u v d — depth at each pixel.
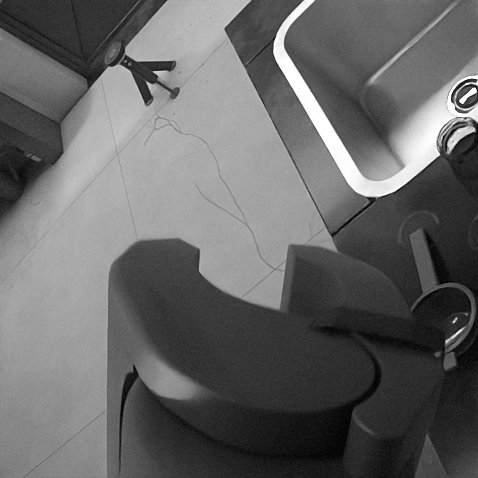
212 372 0.133
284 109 0.997
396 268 0.759
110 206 2.949
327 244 2.000
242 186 2.369
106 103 3.346
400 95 1.111
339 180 0.869
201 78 2.811
